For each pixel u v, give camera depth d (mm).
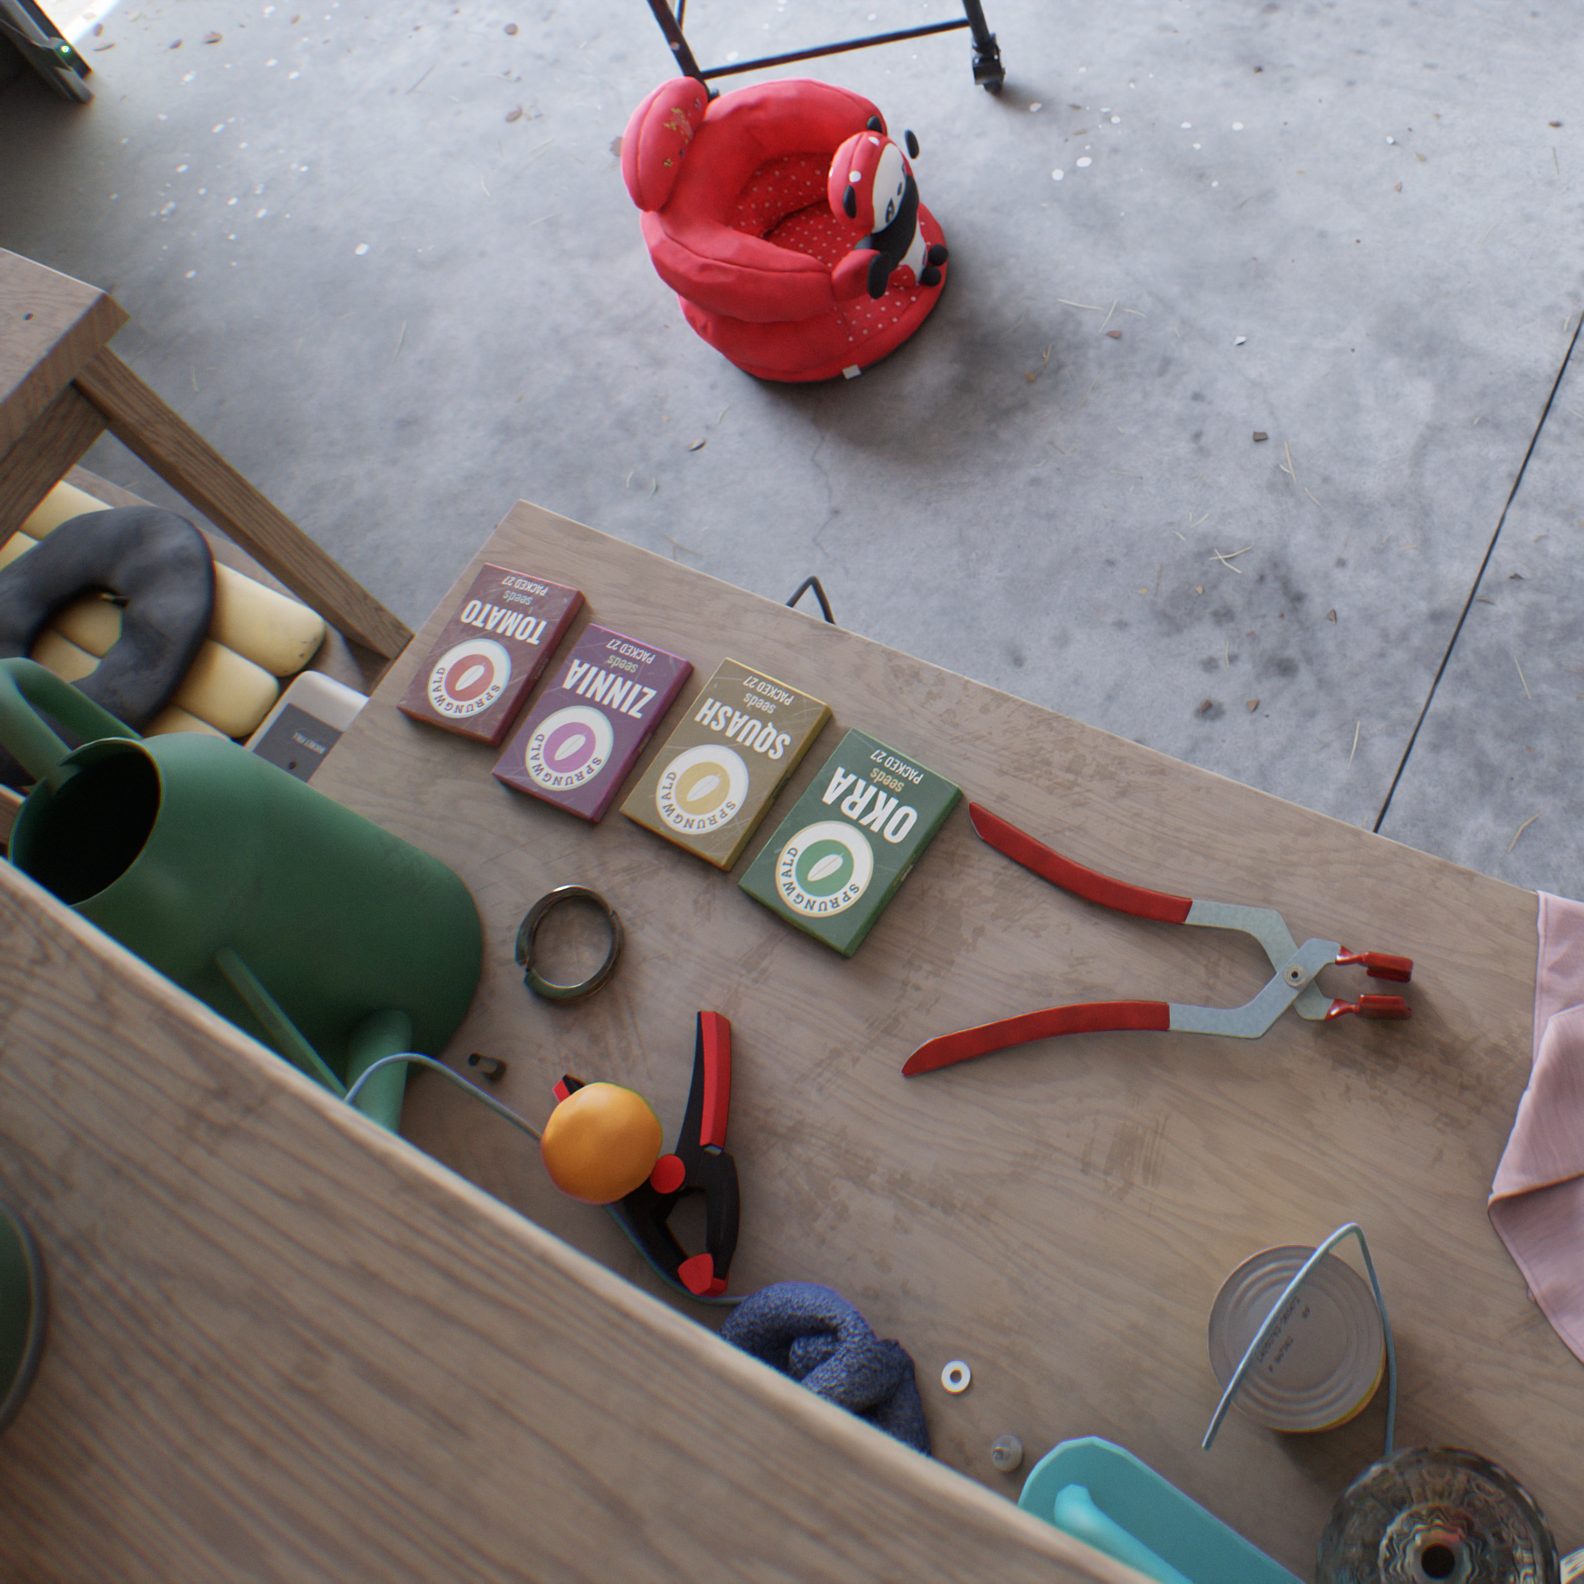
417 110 2687
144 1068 330
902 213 2143
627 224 2442
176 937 659
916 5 2685
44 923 353
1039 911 846
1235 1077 784
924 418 2150
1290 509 2001
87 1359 292
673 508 2108
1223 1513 668
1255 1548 631
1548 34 2469
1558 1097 750
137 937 650
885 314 2199
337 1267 301
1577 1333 694
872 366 2215
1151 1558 597
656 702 933
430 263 2450
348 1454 279
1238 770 1801
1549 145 2326
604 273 2387
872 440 2138
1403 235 2251
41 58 2736
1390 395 2088
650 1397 283
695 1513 270
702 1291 727
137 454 1369
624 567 1008
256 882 686
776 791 897
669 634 975
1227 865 850
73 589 1708
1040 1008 815
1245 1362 611
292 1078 328
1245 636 1902
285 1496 275
